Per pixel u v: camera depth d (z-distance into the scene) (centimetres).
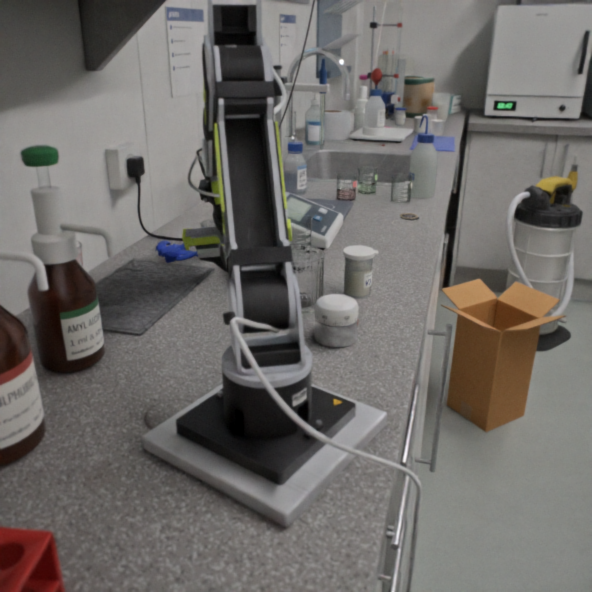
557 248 258.5
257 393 58.5
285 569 49.9
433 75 351.4
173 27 141.5
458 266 332.9
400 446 65.4
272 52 212.5
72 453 63.5
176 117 148.8
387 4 343.9
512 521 176.6
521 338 206.4
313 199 151.5
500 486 190.1
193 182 162.3
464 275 333.9
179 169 153.5
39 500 57.1
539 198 249.0
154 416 69.6
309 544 52.3
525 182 300.2
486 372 209.2
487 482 191.8
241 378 58.5
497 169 301.6
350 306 83.3
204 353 83.2
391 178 220.7
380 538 52.9
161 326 90.8
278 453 58.5
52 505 56.5
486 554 165.4
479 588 155.3
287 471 56.7
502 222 310.8
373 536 53.1
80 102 111.8
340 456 60.4
